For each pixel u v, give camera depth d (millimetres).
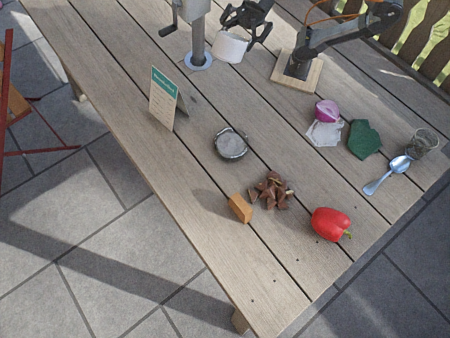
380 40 2148
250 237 1044
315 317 1593
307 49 1213
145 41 1433
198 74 1351
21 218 1794
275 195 1082
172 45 1424
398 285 1667
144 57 1390
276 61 1393
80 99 2142
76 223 1786
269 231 1054
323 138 1218
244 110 1272
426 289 1661
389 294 1647
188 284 1652
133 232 1769
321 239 1045
